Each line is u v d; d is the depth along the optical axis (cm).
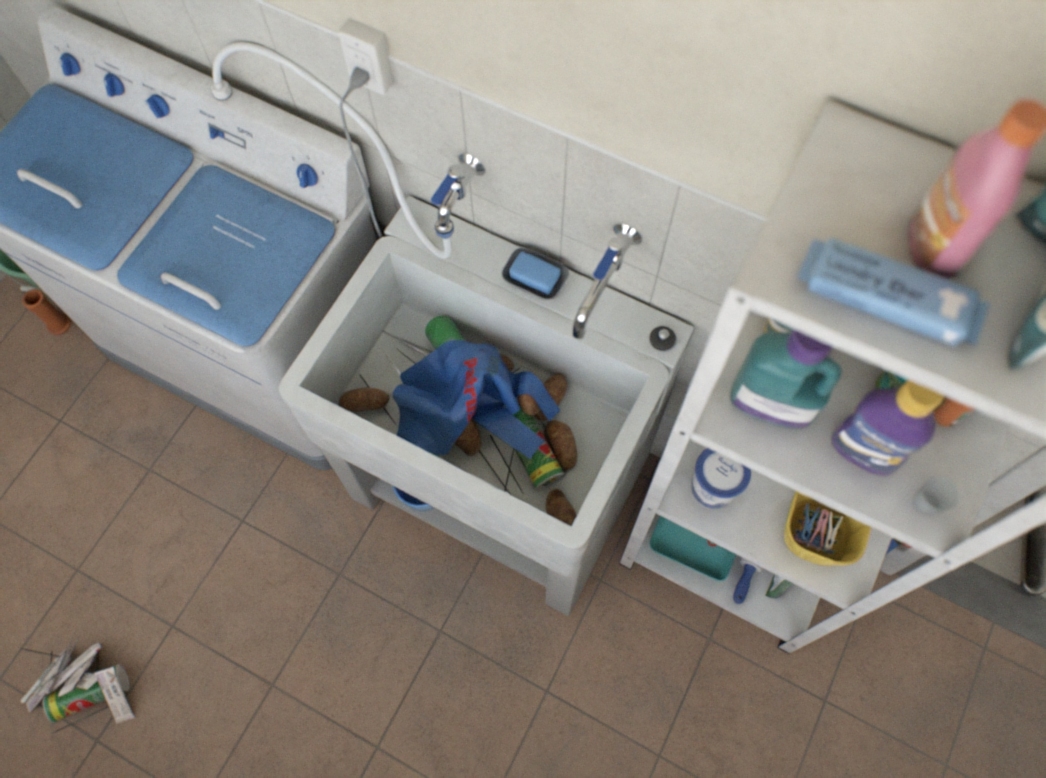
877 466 145.3
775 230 113.0
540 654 238.7
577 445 199.3
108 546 250.5
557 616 242.3
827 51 115.6
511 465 197.7
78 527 252.6
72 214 194.8
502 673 237.0
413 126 176.3
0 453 260.9
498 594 244.5
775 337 137.7
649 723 232.2
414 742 230.9
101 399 266.9
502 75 150.5
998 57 105.0
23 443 262.0
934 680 235.8
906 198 114.6
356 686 236.1
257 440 261.7
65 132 202.9
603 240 177.0
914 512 146.3
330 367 191.7
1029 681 235.6
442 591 245.0
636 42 130.0
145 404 266.2
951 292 105.8
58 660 236.8
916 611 242.4
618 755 229.5
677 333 185.1
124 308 204.8
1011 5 99.1
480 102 159.3
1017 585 244.6
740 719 232.5
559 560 181.4
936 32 106.2
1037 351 102.2
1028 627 240.3
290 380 181.8
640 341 184.5
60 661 235.9
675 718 232.8
